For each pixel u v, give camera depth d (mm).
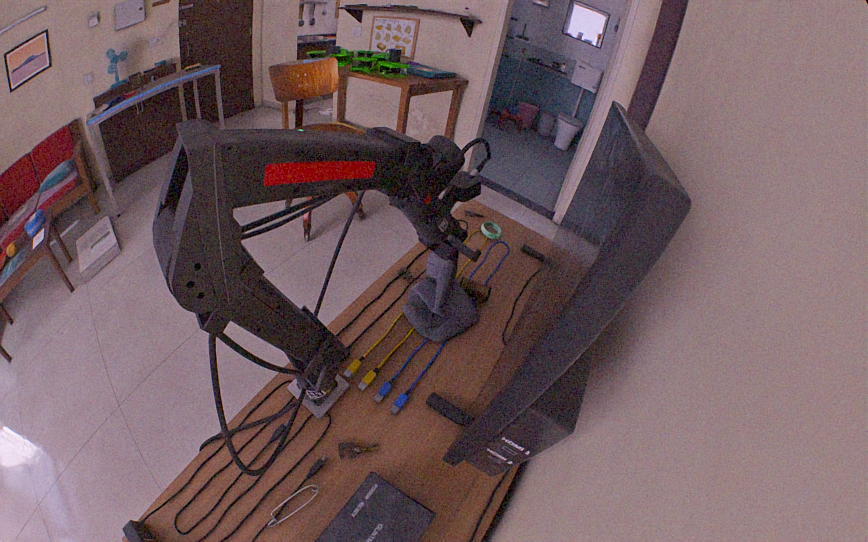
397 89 2194
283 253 1450
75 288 936
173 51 1697
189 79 1452
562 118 3248
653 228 101
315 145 210
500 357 485
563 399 229
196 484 313
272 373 1021
